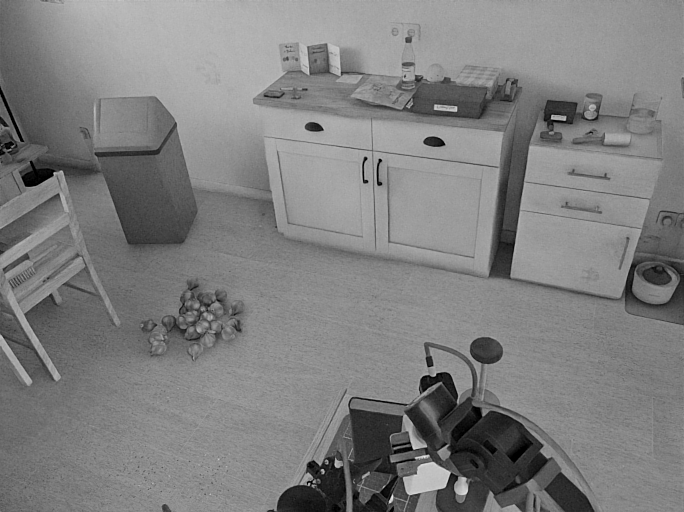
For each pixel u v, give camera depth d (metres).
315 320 2.867
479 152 2.570
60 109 4.049
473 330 2.748
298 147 2.930
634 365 2.522
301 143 2.909
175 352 2.749
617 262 2.660
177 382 2.600
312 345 2.732
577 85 2.657
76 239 2.600
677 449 2.189
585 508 0.622
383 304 2.930
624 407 2.353
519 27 2.606
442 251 2.980
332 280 3.105
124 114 3.073
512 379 2.501
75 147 4.223
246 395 2.517
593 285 2.780
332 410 1.371
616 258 2.650
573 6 2.475
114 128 3.073
